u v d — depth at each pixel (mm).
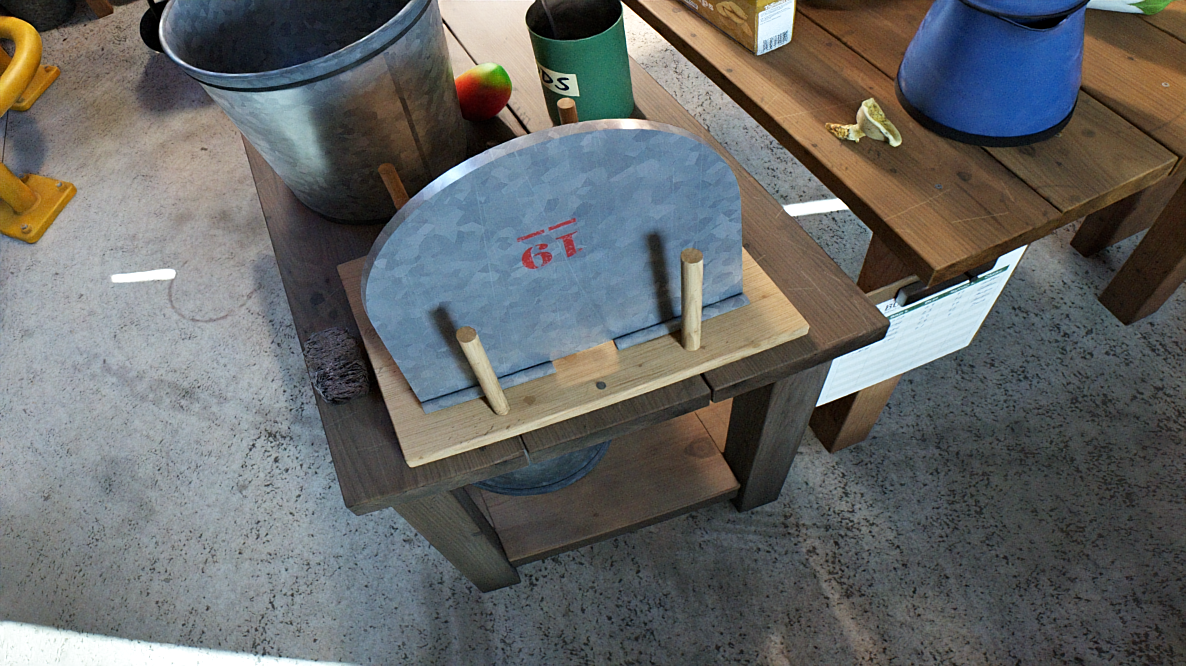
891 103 745
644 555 1104
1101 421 945
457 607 1153
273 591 1279
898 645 874
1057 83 599
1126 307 1002
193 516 1440
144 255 2025
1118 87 641
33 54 2302
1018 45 589
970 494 966
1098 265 1098
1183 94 605
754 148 1563
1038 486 929
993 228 610
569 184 561
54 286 2063
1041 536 884
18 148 2626
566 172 553
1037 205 605
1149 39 658
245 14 980
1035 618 822
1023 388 1031
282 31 1014
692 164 563
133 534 1455
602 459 1115
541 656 1054
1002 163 649
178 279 1919
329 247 939
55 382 1816
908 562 942
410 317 637
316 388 778
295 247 959
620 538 1137
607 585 1093
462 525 879
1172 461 866
